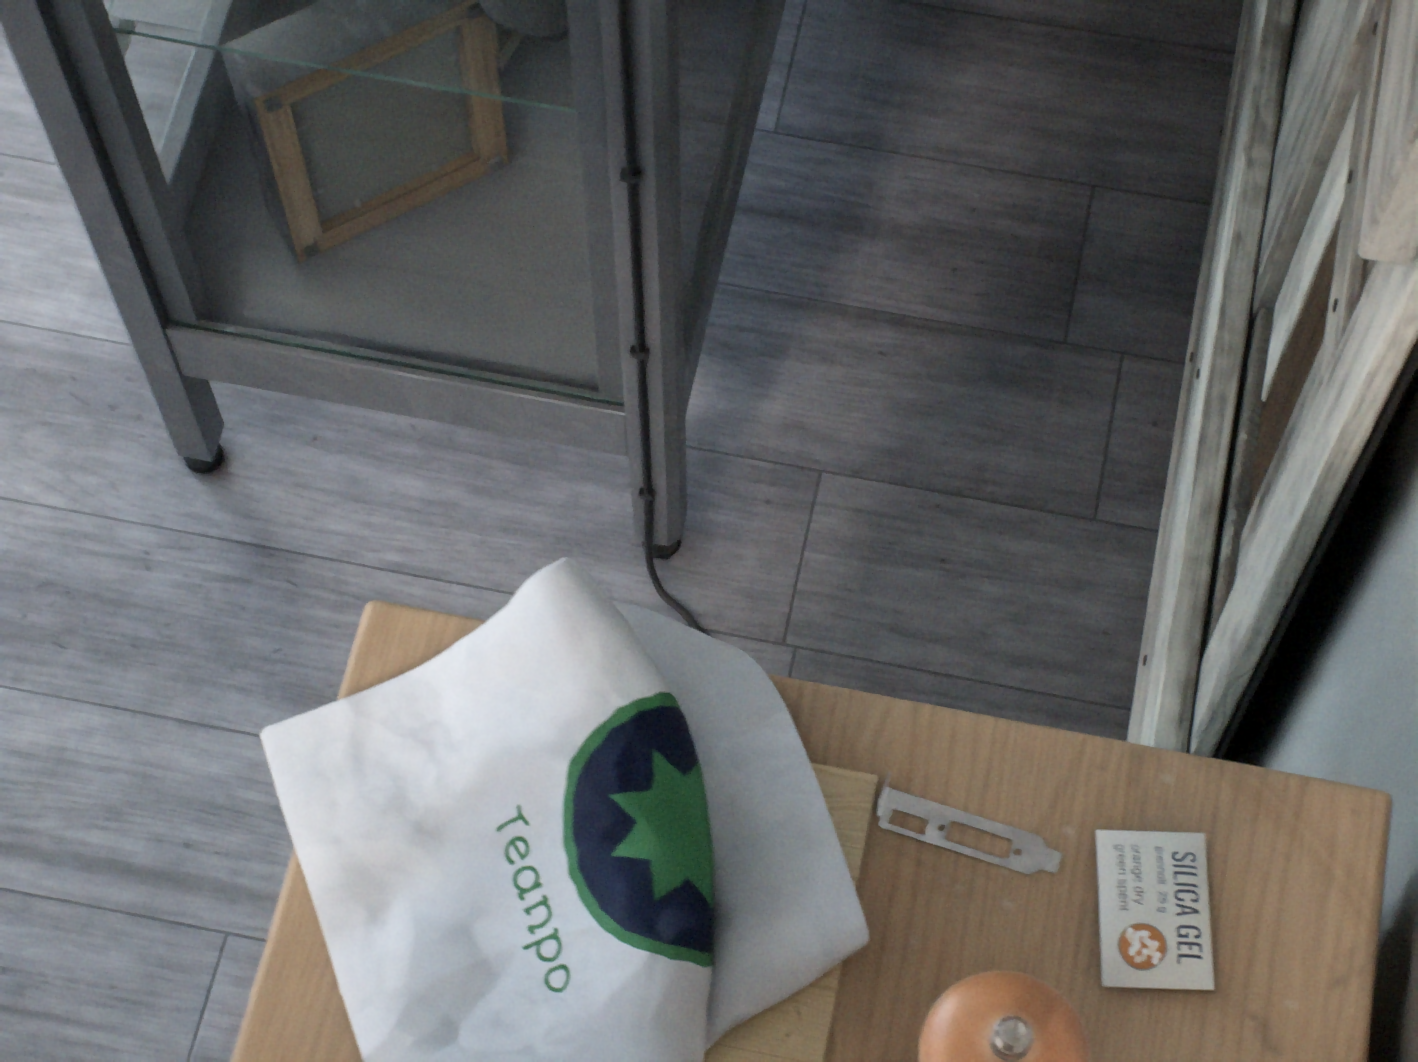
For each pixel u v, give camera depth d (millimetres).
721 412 2196
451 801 1130
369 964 1105
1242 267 1892
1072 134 2310
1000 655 2102
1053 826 1137
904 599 2123
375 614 1181
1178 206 2278
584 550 2143
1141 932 1107
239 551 2145
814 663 2100
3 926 2013
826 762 1150
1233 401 1847
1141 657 1947
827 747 1153
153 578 2135
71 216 2281
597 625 1103
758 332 2229
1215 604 1770
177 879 2027
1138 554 2138
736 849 1114
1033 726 1157
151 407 2202
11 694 2093
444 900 1114
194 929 2010
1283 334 1763
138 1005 1986
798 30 2359
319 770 1145
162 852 2037
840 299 2242
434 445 2185
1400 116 1135
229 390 2208
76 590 2131
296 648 2108
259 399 2204
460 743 1131
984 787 1144
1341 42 1651
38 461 2181
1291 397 1663
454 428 2192
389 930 1113
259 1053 1097
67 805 2053
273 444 2186
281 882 2026
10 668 2103
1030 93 2329
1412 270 1194
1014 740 1153
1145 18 2362
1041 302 2239
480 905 1107
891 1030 1099
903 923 1119
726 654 1173
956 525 2151
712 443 2184
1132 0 2370
